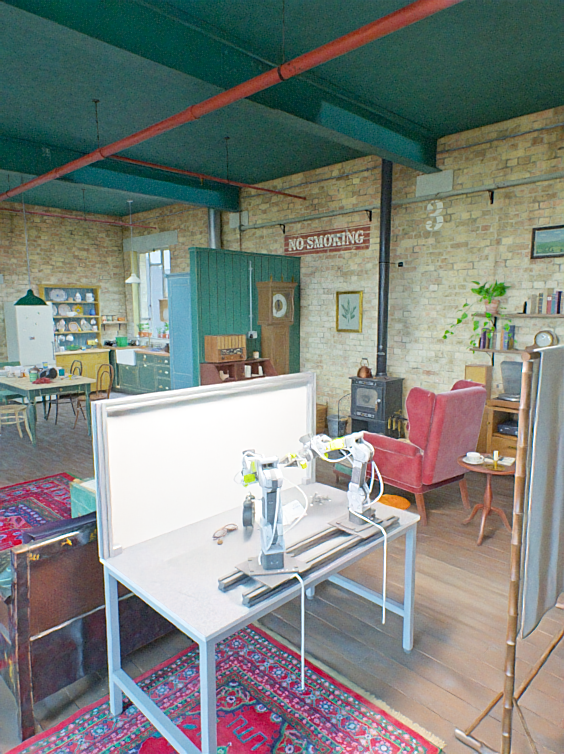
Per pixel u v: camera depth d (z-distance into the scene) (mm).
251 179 7390
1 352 9172
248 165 6655
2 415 8107
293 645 2609
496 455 3621
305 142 5727
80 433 6944
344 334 6780
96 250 10213
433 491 4755
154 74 3253
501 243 5247
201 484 2412
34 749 2020
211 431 2422
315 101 4211
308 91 4142
